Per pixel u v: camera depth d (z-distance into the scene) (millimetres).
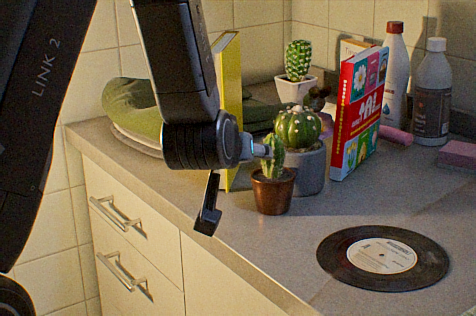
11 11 413
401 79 1304
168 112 602
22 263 1477
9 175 415
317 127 1046
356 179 1128
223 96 1031
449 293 807
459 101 1314
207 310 1108
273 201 995
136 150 1281
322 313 775
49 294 1539
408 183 1107
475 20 1239
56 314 1566
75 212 1514
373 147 1223
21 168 422
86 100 1447
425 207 1023
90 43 1414
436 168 1163
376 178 1130
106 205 1415
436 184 1101
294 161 1040
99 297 1620
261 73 1694
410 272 850
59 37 436
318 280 841
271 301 862
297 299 808
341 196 1067
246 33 1631
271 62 1702
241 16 1608
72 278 1561
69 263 1544
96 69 1439
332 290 819
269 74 1709
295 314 820
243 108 1309
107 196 1363
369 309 780
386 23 1428
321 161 1057
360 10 1484
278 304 849
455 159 1144
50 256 1511
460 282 828
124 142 1311
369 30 1475
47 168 442
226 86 1044
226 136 620
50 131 440
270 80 1717
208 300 1096
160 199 1088
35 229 1471
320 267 869
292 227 974
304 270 864
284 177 1001
